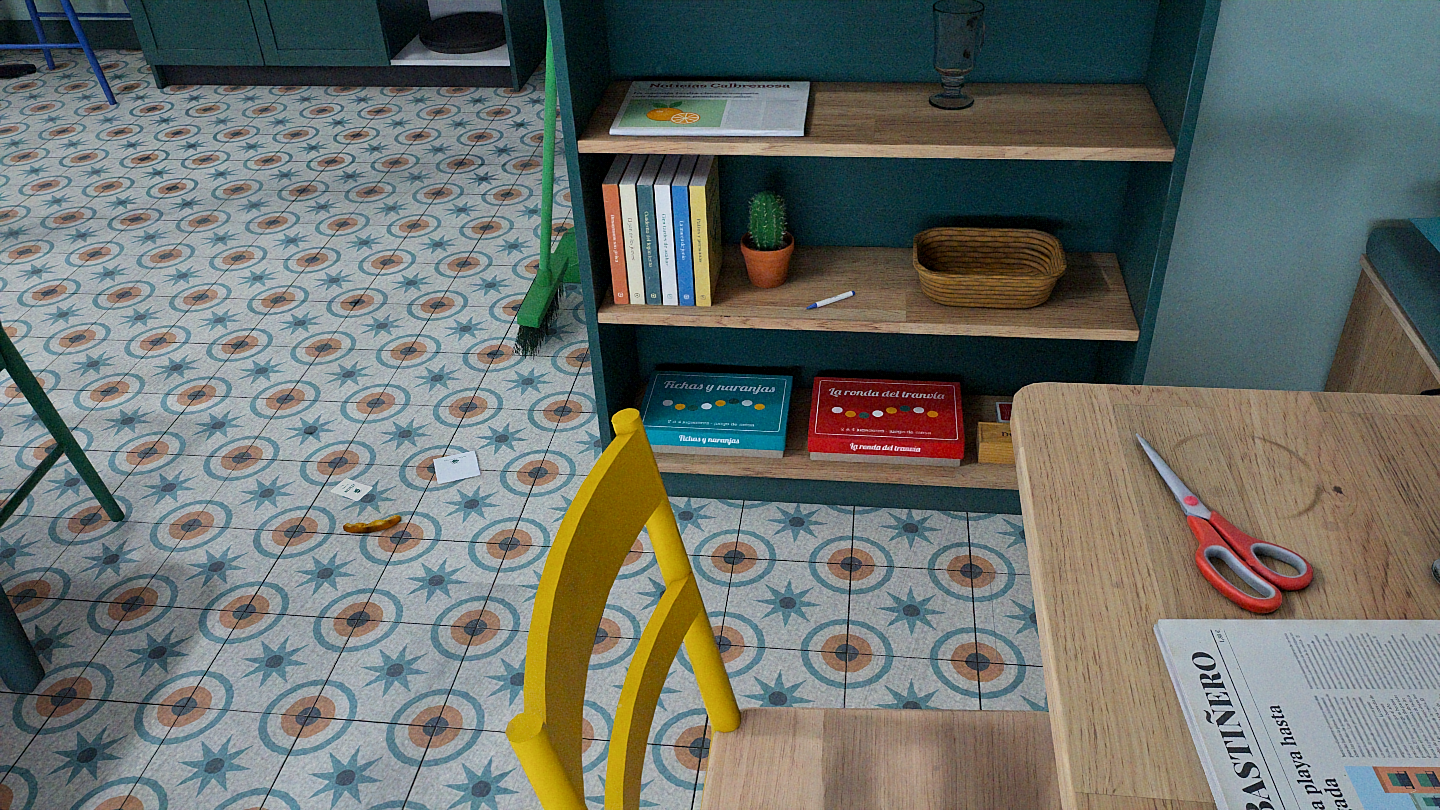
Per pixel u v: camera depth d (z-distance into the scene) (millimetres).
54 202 3317
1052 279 1816
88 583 2014
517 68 3865
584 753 1679
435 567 2012
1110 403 1060
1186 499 933
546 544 2049
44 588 2008
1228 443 1006
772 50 1883
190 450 2319
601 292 1938
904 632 1846
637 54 1916
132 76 4181
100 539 2108
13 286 2913
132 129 3757
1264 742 739
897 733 1123
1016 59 1841
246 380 2519
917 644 1824
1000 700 1728
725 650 1830
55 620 1943
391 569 2012
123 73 4212
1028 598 1896
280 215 3188
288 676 1822
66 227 3179
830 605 1900
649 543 2040
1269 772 720
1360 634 809
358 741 1713
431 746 1700
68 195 3353
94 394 2498
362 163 3457
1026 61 1841
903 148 1682
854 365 2211
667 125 1746
